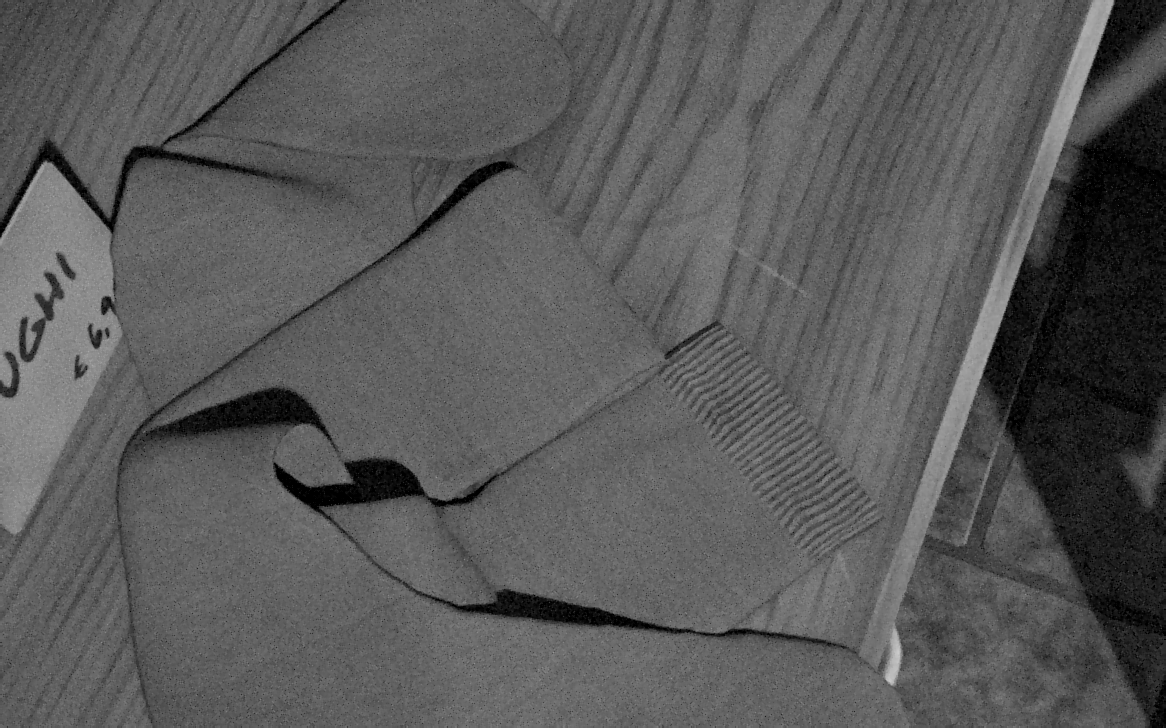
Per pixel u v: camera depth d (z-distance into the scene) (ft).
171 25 1.670
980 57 1.649
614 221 1.588
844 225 1.584
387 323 1.530
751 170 1.606
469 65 1.630
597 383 1.489
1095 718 4.416
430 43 1.626
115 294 1.512
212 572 1.437
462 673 1.356
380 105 1.606
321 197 1.557
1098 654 4.477
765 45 1.656
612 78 1.644
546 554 1.462
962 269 1.567
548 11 1.672
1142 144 4.922
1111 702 4.431
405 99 1.609
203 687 1.422
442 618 1.351
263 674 1.420
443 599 1.364
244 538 1.407
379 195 1.583
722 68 1.647
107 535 1.480
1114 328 4.818
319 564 1.381
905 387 1.525
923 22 1.665
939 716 4.421
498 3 1.661
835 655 1.426
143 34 1.666
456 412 1.503
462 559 1.388
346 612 1.384
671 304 1.556
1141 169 5.010
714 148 1.615
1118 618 4.518
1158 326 4.819
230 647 1.430
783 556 1.461
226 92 1.642
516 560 1.459
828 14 1.669
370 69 1.610
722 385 1.516
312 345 1.526
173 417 1.498
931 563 4.570
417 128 1.596
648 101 1.634
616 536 1.467
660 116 1.628
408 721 1.375
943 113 1.627
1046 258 4.900
